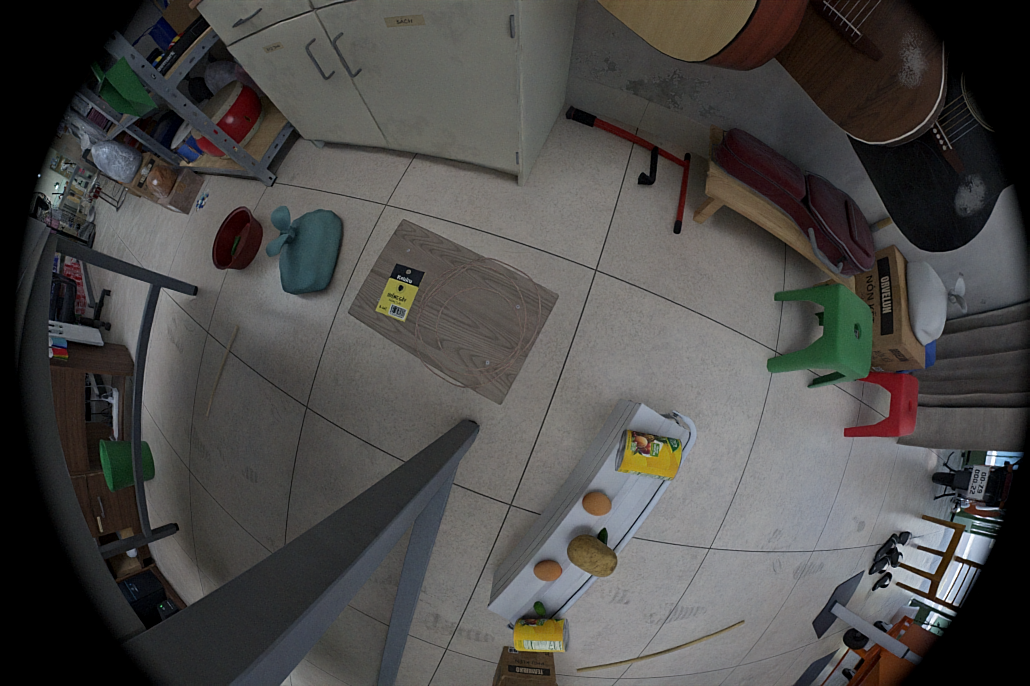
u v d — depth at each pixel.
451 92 0.447
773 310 0.703
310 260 0.633
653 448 0.446
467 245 0.723
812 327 0.697
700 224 0.733
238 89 0.498
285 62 0.355
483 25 0.287
